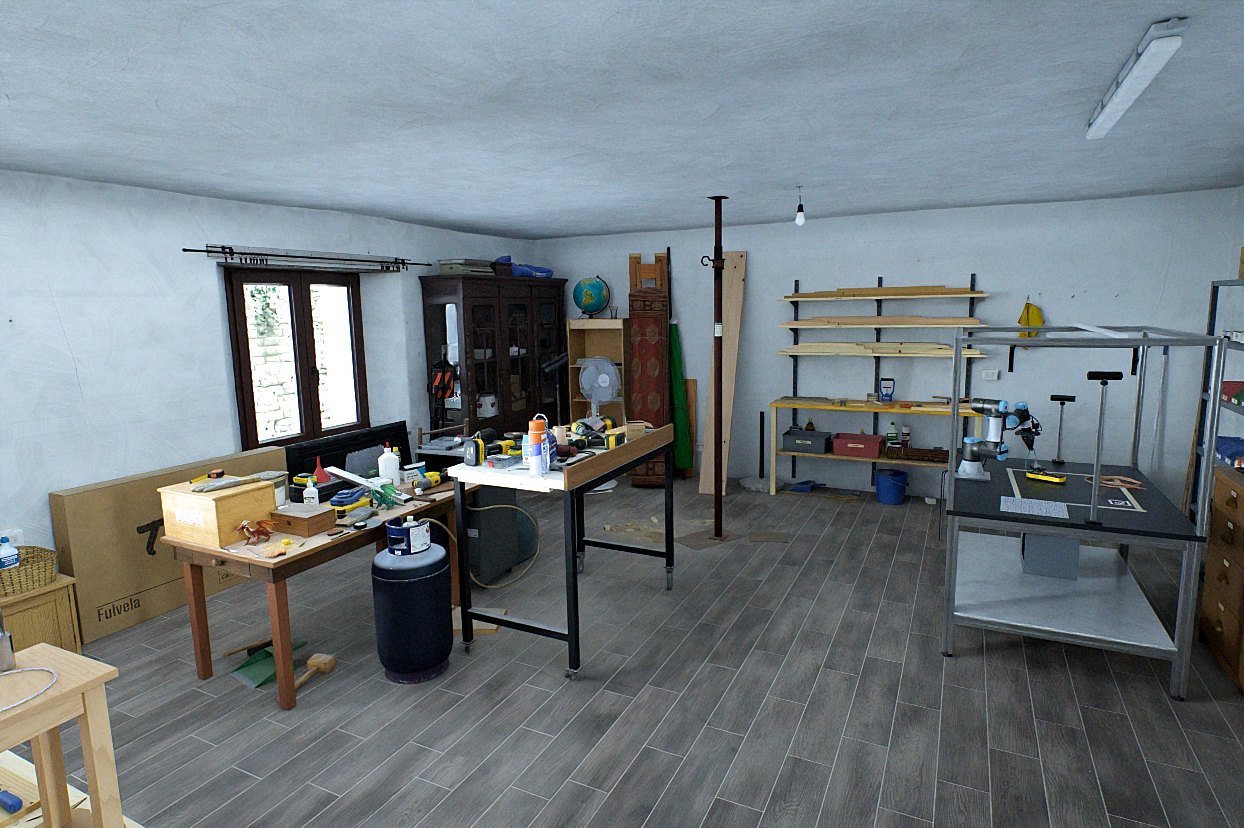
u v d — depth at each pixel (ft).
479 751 8.858
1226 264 16.080
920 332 19.262
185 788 8.283
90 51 6.293
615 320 22.349
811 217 19.779
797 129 9.601
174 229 13.531
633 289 22.261
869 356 19.965
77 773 8.597
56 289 11.839
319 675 10.787
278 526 10.470
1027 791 7.936
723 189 14.784
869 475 20.424
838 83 7.590
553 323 23.400
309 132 9.157
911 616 12.366
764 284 21.063
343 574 14.896
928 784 8.085
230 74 6.986
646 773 8.376
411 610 10.226
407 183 13.123
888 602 12.956
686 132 9.681
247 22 5.702
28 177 11.409
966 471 12.418
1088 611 10.729
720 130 9.603
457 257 21.032
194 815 7.834
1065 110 8.815
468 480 10.795
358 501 11.539
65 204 11.898
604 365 21.229
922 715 9.424
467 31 5.963
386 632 10.322
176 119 8.397
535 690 10.238
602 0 5.405
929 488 19.715
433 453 13.733
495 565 14.072
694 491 20.874
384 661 10.462
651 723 9.373
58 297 11.872
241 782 8.368
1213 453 9.045
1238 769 8.228
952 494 10.545
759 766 8.459
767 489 20.563
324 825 7.640
